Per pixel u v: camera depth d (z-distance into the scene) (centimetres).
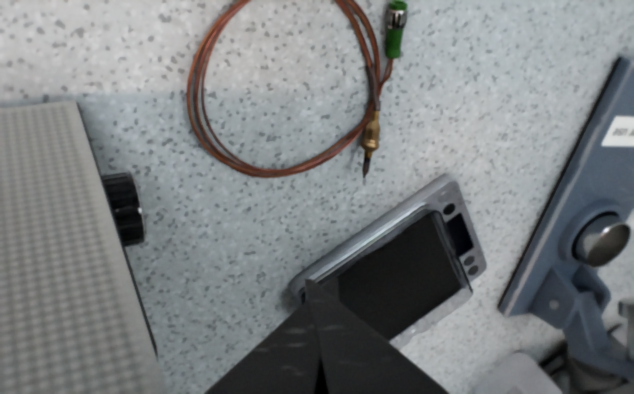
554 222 46.2
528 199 45.4
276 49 30.4
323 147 34.9
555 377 57.4
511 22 35.8
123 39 27.1
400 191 39.4
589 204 46.7
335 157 35.6
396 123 36.2
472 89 37.3
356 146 35.9
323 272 39.0
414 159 38.4
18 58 25.7
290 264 38.7
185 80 29.3
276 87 31.5
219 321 38.8
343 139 34.9
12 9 24.6
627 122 43.2
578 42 38.9
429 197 39.6
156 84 28.8
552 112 41.4
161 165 31.2
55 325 16.2
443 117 37.5
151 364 15.4
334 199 37.4
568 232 46.8
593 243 45.8
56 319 16.4
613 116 42.3
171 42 28.0
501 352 55.9
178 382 40.2
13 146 23.3
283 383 10.1
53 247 18.7
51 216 20.0
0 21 24.7
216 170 32.7
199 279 36.3
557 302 48.6
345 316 12.3
